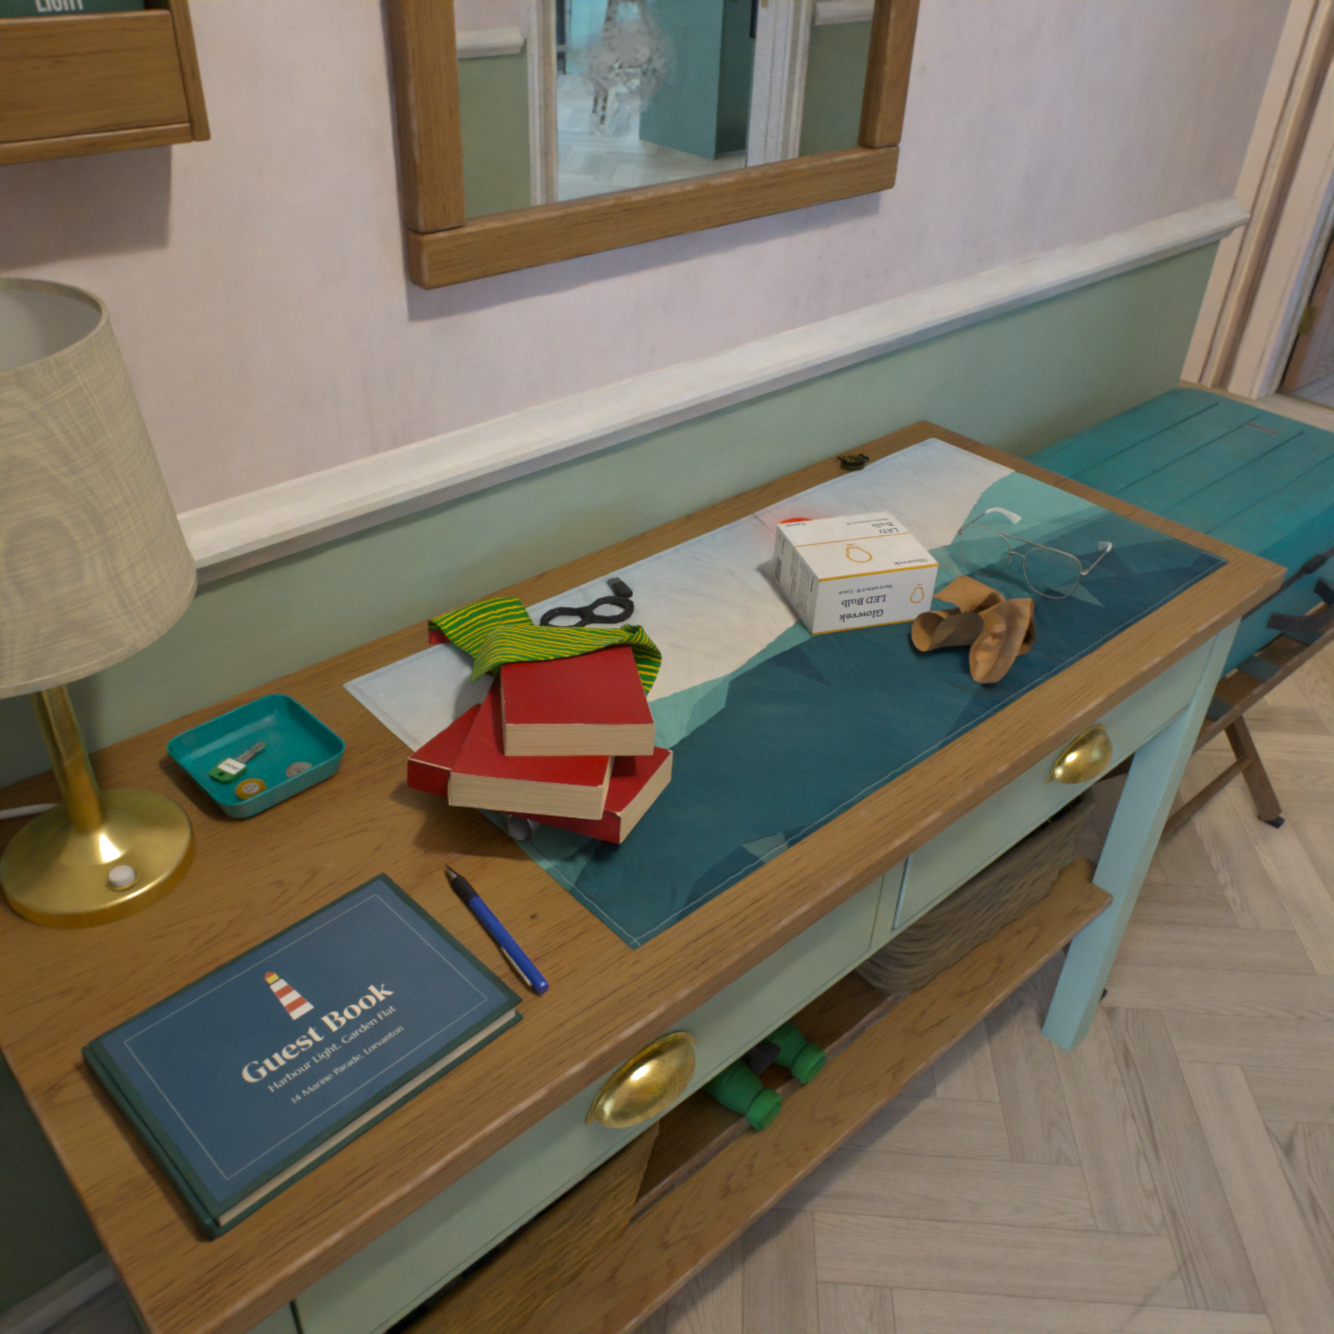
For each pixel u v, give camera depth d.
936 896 1.102
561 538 1.244
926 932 1.329
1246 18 1.703
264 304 0.914
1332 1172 1.598
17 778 0.952
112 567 0.683
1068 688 1.105
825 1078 1.323
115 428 0.672
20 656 0.664
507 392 1.110
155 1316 0.618
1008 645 1.097
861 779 0.987
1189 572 1.288
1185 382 3.924
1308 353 3.820
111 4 0.726
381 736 1.011
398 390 1.029
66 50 0.698
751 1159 1.240
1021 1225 1.521
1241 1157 1.612
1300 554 1.598
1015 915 1.512
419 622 1.155
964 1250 1.492
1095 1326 1.421
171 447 0.915
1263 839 2.130
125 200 0.814
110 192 0.806
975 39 1.330
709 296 1.231
